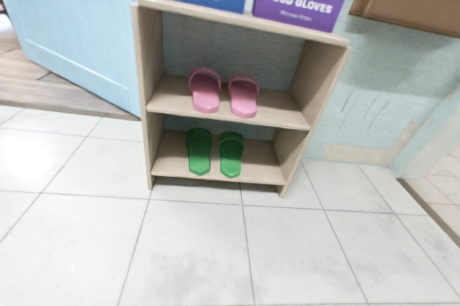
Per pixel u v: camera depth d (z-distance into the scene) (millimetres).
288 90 812
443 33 627
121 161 803
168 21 650
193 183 782
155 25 566
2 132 812
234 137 795
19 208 599
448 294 625
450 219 876
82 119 959
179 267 552
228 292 527
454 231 828
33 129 854
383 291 597
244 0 479
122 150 850
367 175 1013
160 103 566
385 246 716
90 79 1077
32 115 919
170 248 585
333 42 477
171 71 741
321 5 485
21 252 517
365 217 801
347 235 723
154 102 565
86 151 811
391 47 740
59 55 1126
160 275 530
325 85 562
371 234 744
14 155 738
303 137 657
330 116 894
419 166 1000
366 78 803
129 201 677
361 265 646
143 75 498
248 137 933
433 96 869
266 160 829
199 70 627
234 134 822
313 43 647
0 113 893
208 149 788
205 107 555
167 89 639
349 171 1012
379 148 1022
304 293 556
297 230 703
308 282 579
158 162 717
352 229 746
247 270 576
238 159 774
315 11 492
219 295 518
